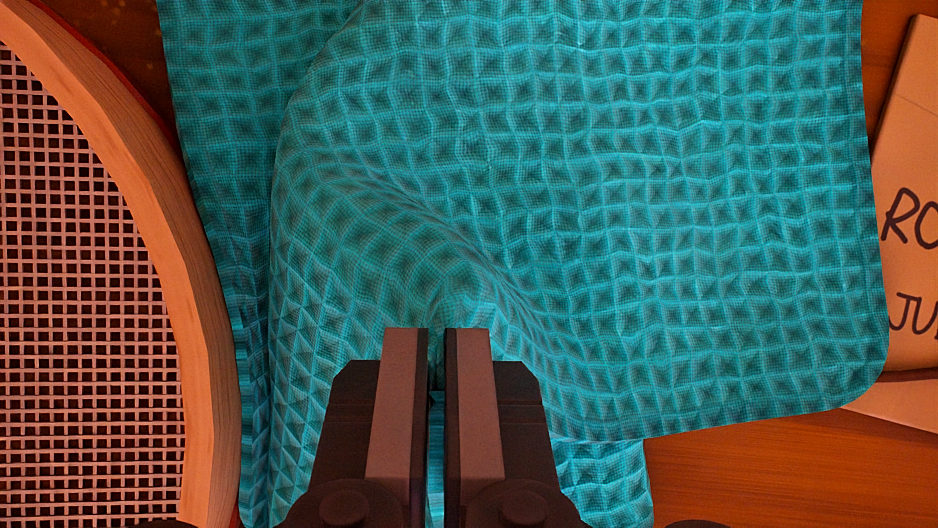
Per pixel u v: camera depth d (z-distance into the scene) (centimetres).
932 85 19.0
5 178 17.1
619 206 17.7
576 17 17.4
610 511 18.2
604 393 16.5
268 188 17.1
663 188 18.3
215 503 15.0
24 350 17.5
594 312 17.3
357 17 16.5
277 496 17.1
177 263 14.0
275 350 16.1
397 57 16.5
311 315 14.9
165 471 17.9
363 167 16.0
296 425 16.0
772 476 19.8
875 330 18.8
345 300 14.1
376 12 16.3
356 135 16.3
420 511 9.0
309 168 15.2
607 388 16.7
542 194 17.3
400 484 8.9
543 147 17.3
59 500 18.6
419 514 9.1
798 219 18.9
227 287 15.9
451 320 12.2
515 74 17.2
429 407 11.0
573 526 8.1
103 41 17.9
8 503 17.7
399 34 16.4
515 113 17.2
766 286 18.9
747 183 18.8
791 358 18.5
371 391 11.0
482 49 16.9
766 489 19.8
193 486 14.3
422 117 16.8
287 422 16.3
